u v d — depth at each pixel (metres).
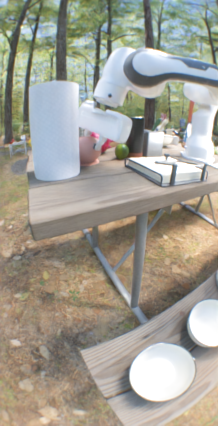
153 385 0.197
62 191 0.319
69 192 0.316
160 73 0.253
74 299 0.830
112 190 0.328
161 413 0.124
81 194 0.308
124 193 0.317
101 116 0.411
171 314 0.372
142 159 0.473
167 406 0.139
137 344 0.302
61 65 4.813
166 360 0.253
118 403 0.161
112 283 0.943
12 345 0.512
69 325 0.683
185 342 0.290
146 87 0.296
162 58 0.235
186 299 0.410
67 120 0.324
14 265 0.998
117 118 0.374
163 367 0.237
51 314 0.726
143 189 0.337
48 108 0.292
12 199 1.890
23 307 0.732
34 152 0.351
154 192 0.326
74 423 0.203
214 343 0.257
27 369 0.419
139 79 0.272
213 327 0.309
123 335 0.326
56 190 0.323
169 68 0.244
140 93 0.368
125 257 0.960
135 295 0.708
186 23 9.372
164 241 1.301
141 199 0.303
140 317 0.707
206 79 0.243
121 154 0.541
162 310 0.768
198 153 0.638
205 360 0.230
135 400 0.167
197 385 0.173
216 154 0.919
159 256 1.151
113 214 0.288
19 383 0.336
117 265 0.969
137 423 0.106
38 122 0.307
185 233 1.389
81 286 0.914
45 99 0.281
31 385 0.346
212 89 0.268
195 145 0.642
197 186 0.376
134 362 0.239
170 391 0.169
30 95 0.286
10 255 1.077
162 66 0.242
